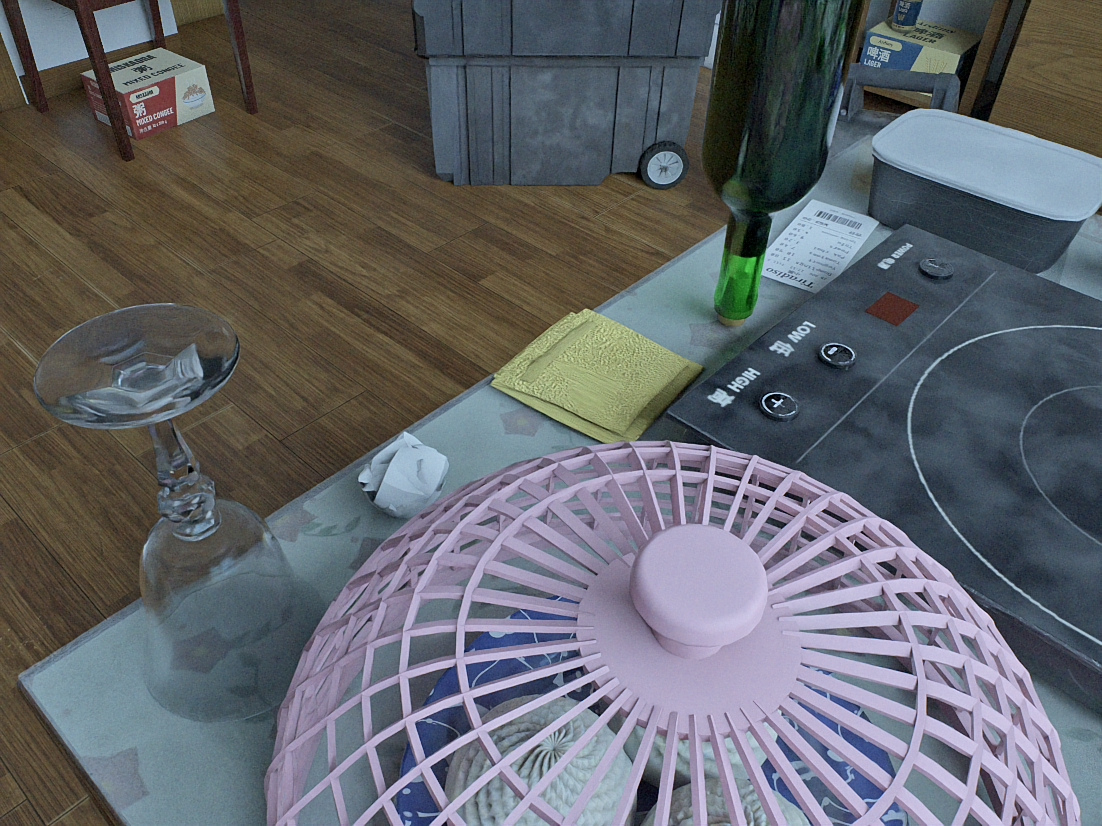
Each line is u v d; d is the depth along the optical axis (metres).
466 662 0.287
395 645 0.440
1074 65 2.117
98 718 0.408
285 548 0.482
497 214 2.207
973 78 2.392
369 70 2.837
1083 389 0.516
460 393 1.716
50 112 2.565
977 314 0.567
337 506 0.505
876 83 1.814
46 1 2.514
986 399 0.507
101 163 2.351
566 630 0.294
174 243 2.078
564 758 0.261
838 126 1.873
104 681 0.422
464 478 0.523
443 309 1.913
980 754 0.273
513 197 2.270
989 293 0.585
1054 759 0.314
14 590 1.362
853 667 0.287
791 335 0.547
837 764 0.376
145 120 2.441
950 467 0.467
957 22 2.635
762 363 0.526
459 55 2.038
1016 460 0.472
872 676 0.285
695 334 0.629
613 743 0.264
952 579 0.370
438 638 0.443
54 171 2.314
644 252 2.096
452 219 2.185
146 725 0.406
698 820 0.249
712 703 0.274
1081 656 0.386
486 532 0.328
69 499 1.498
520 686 0.404
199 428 1.629
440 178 2.334
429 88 2.131
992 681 0.301
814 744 0.385
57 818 1.114
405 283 1.981
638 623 0.294
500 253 2.079
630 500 0.465
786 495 0.471
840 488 0.454
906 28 2.535
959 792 0.263
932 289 0.587
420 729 0.379
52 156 2.373
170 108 2.484
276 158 2.393
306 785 0.388
